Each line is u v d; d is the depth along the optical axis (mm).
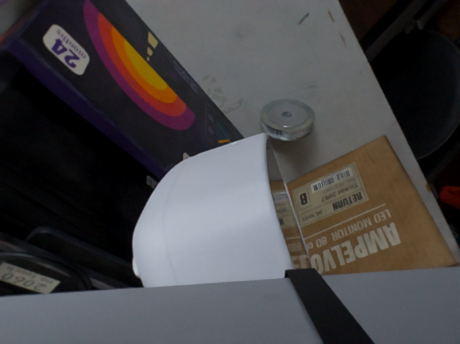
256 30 461
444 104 1048
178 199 117
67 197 284
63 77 272
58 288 325
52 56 271
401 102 1151
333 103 537
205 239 106
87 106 284
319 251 513
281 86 513
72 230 308
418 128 1102
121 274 338
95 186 285
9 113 244
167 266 108
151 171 330
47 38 276
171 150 355
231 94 516
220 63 486
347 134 575
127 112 321
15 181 272
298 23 458
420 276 51
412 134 1115
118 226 311
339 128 566
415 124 1109
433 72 1074
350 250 488
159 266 108
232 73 496
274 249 104
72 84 276
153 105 367
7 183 273
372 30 867
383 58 1202
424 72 1094
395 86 1169
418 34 1120
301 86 515
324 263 498
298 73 502
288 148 585
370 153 569
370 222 497
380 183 526
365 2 1175
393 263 448
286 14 451
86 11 341
